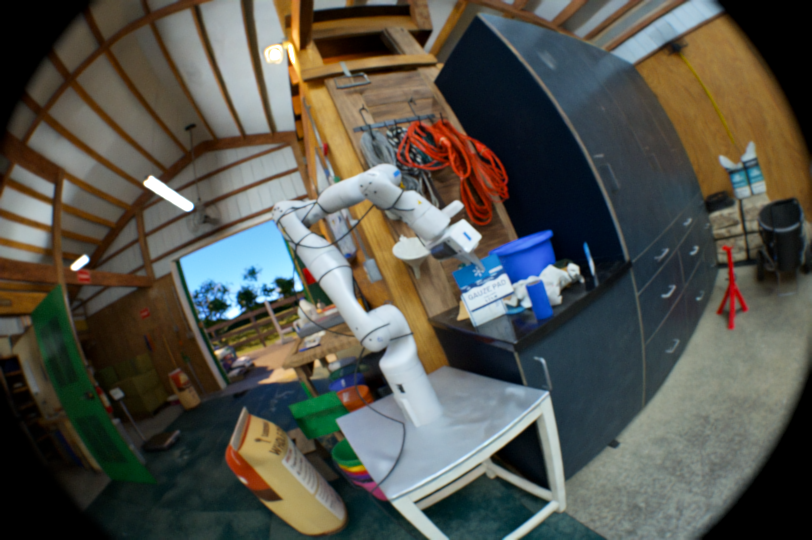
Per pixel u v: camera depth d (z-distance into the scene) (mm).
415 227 605
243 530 686
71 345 927
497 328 737
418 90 1299
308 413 1186
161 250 4163
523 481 730
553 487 544
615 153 811
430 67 1340
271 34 2223
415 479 403
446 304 1214
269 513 887
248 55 2498
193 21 1432
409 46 1330
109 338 3397
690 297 933
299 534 717
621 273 722
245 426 909
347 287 641
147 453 1524
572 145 798
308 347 1419
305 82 1146
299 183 4987
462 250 573
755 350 438
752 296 722
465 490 908
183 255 4198
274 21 1997
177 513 668
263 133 4733
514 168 1138
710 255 1125
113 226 3617
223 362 4641
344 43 1586
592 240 897
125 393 2713
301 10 858
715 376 609
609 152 798
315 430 1217
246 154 4763
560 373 647
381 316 619
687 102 1412
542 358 635
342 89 1198
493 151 1209
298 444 1301
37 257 1586
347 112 1193
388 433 614
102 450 797
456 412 617
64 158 1417
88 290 3423
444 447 487
